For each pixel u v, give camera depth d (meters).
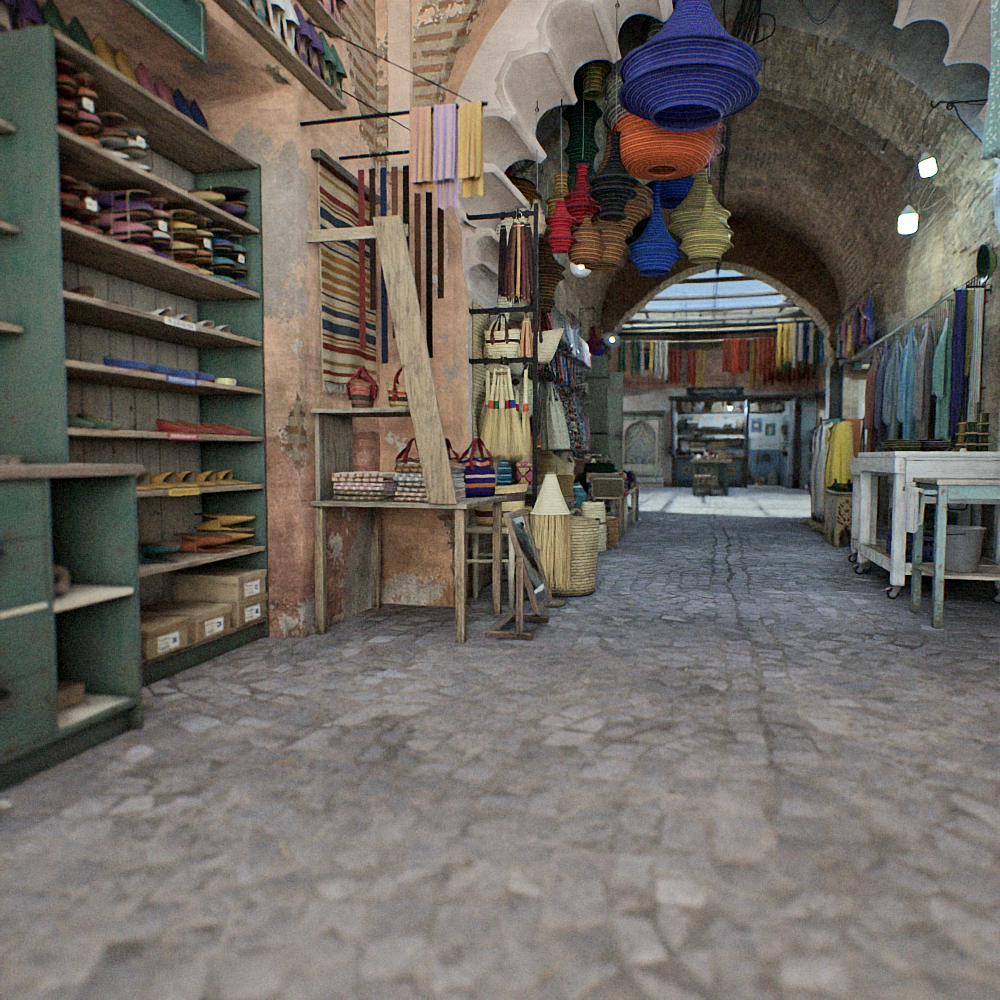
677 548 7.071
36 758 2.025
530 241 4.423
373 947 1.318
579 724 2.418
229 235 3.339
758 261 13.507
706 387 21.044
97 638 2.368
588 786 1.964
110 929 1.367
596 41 4.613
